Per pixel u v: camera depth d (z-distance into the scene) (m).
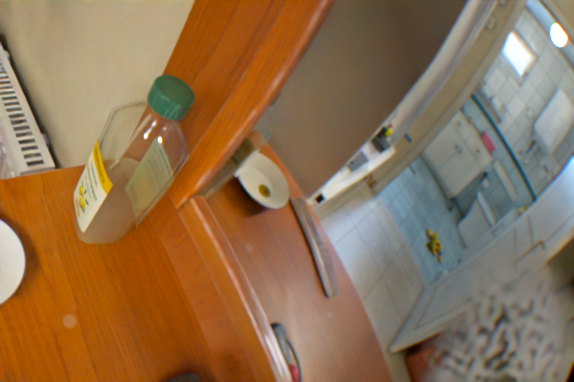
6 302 0.323
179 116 0.234
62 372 0.280
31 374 0.277
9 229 0.351
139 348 0.296
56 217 0.391
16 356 0.288
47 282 0.340
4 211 0.391
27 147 0.726
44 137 0.772
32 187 0.416
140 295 0.334
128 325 0.312
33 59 0.783
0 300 0.303
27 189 0.413
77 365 0.285
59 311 0.320
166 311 0.322
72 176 0.431
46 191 0.414
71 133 0.645
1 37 1.024
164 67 0.362
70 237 0.376
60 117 0.685
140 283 0.343
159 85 0.234
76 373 0.279
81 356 0.291
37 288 0.335
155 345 0.298
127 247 0.372
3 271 0.335
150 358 0.289
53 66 0.677
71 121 0.637
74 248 0.367
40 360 0.287
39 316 0.316
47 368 0.282
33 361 0.286
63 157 0.700
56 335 0.304
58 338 0.302
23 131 0.710
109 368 0.283
